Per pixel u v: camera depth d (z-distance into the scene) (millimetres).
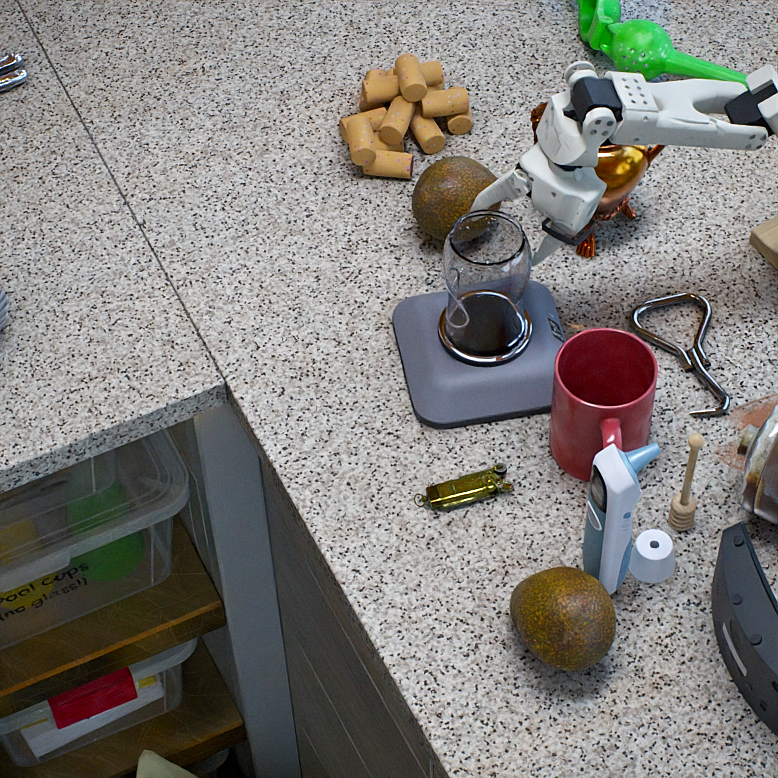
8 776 2026
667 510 1487
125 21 1866
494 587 1445
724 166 1726
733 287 1633
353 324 1612
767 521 1479
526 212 1691
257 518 1791
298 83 1803
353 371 1579
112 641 1848
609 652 1407
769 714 1352
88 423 1549
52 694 1852
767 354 1586
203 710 2078
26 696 1833
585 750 1356
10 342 1605
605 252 1660
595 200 1446
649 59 1756
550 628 1346
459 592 1443
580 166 1437
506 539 1473
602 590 1363
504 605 1435
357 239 1673
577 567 1455
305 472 1515
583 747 1358
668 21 1855
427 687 1391
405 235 1675
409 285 1638
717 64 1815
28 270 1656
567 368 1496
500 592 1442
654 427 1539
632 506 1346
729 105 1448
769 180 1715
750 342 1594
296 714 2085
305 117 1773
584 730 1366
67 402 1563
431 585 1447
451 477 1510
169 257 1663
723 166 1726
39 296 1637
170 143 1754
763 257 1655
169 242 1675
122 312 1624
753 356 1584
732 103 1448
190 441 1703
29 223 1693
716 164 1728
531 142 1748
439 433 1538
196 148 1749
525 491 1501
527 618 1360
